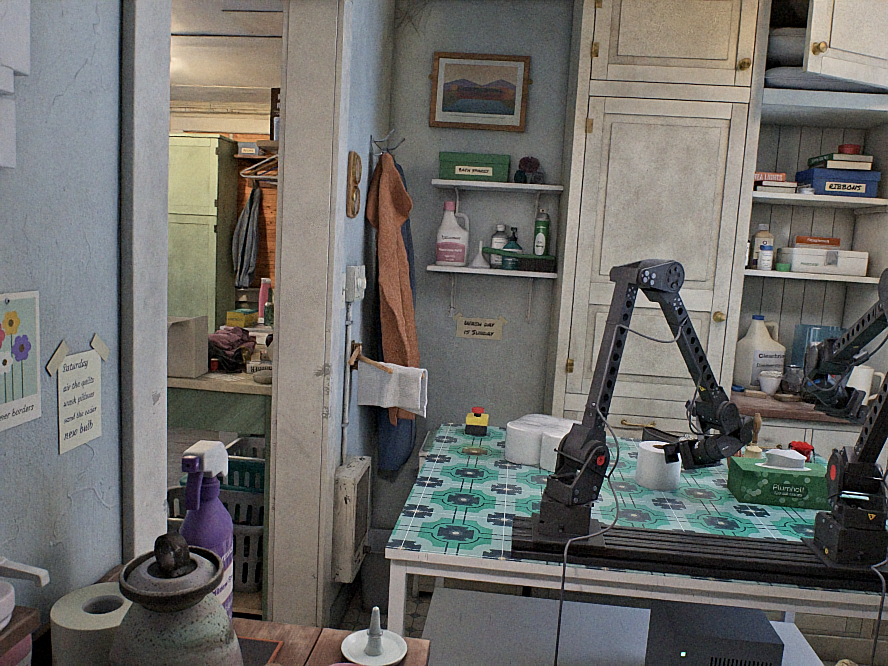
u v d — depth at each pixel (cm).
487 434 223.4
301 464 213.7
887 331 242.8
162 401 106.5
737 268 231.8
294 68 198.8
